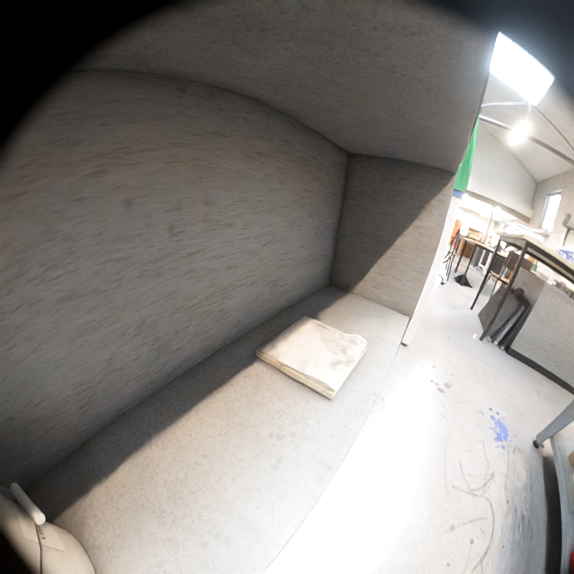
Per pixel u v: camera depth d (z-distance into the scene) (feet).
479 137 14.445
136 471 0.739
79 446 0.701
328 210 2.071
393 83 0.445
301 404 1.286
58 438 0.570
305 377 1.390
